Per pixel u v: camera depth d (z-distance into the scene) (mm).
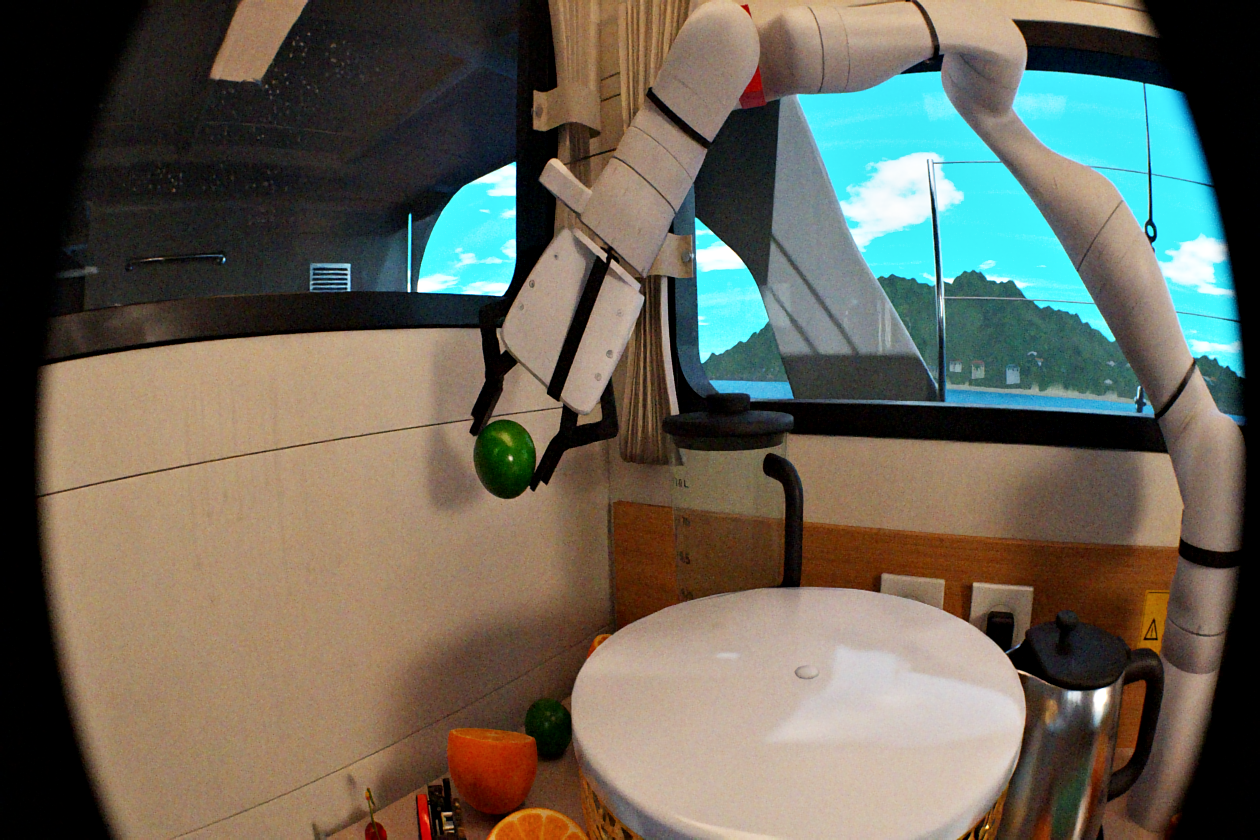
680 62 427
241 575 425
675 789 246
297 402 478
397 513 584
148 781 308
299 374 478
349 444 531
